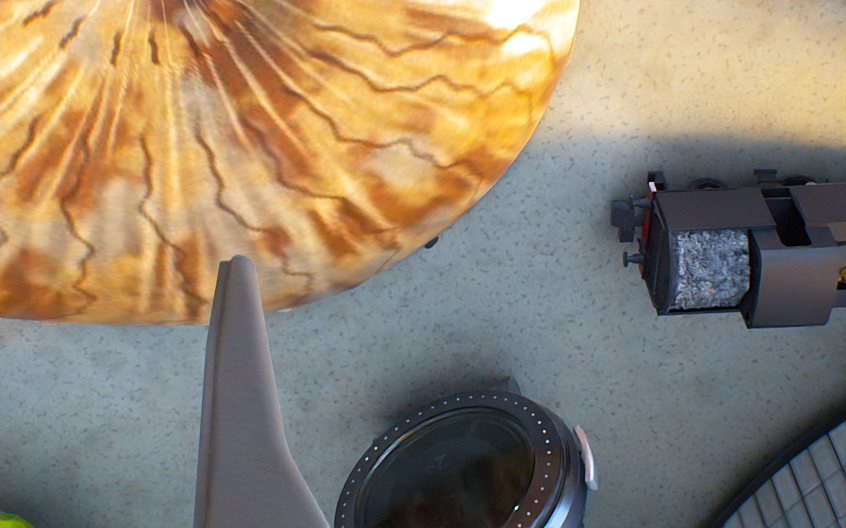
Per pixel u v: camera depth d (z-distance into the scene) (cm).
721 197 27.5
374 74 24.5
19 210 25.6
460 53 24.7
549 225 28.9
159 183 25.4
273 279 27.3
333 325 29.8
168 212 25.8
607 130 27.8
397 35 24.2
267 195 25.7
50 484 31.5
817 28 27.0
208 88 24.6
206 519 12.4
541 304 29.9
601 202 28.7
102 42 24.3
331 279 27.8
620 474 32.7
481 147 26.2
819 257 26.5
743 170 28.6
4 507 31.7
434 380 30.8
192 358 30.0
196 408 30.7
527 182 28.3
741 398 31.8
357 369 30.5
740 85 27.5
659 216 27.1
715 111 27.8
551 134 27.8
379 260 27.8
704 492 33.2
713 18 26.7
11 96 24.3
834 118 28.1
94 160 25.1
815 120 28.1
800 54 27.3
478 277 29.4
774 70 27.4
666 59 27.1
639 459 32.5
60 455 31.1
